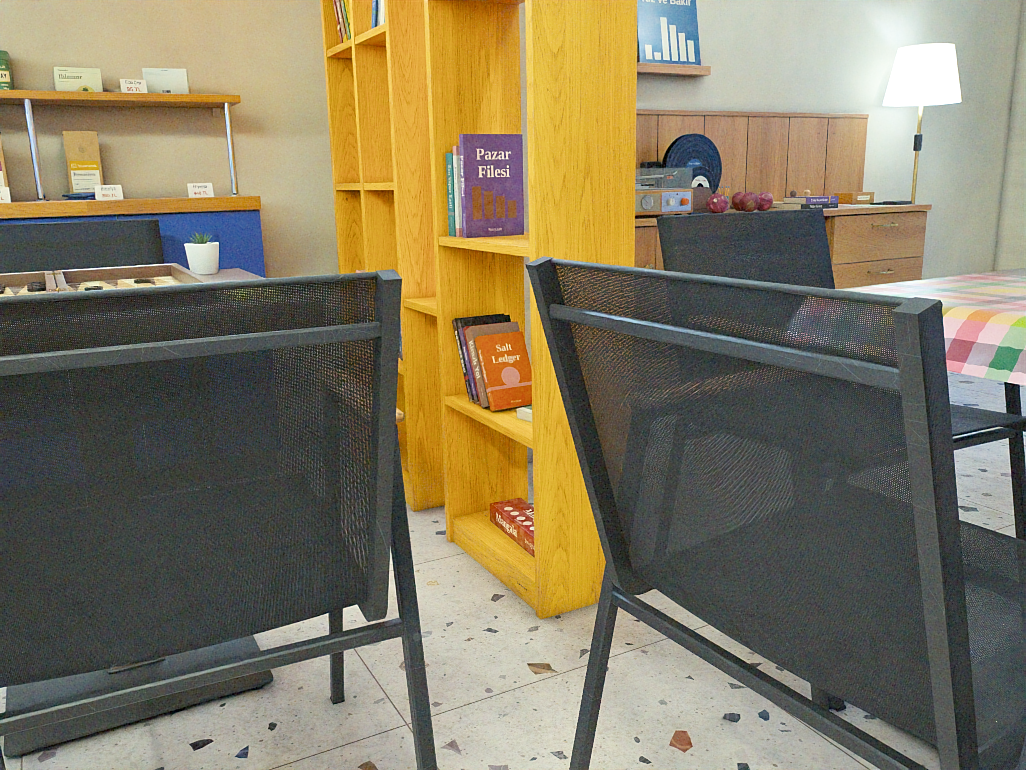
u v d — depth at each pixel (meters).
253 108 2.872
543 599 1.869
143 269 1.764
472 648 1.769
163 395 0.818
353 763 1.427
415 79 2.257
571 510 1.858
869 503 0.710
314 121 2.974
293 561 0.976
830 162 4.131
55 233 2.304
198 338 0.797
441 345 2.163
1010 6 4.556
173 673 0.985
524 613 1.907
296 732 1.511
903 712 0.785
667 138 3.657
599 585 1.937
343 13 2.550
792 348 0.691
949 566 0.651
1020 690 0.847
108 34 2.633
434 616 1.903
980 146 4.662
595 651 1.175
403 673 1.685
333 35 2.664
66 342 0.761
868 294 0.624
